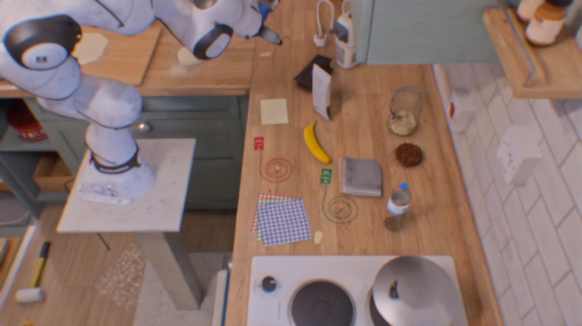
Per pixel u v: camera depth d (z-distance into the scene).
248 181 1.326
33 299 2.032
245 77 1.618
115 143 1.165
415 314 0.946
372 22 0.810
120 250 2.221
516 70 0.679
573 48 0.710
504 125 0.987
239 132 1.821
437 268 1.018
